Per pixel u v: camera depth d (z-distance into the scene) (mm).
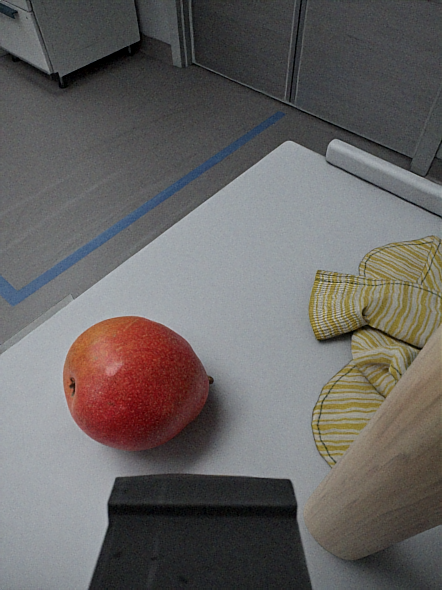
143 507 56
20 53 2318
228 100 2267
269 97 2279
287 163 411
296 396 271
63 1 2090
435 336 85
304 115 2173
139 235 1688
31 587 213
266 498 57
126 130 2117
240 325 303
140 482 59
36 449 254
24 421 264
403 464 108
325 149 2002
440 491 104
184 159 1972
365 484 134
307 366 283
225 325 303
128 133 2101
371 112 1930
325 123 2128
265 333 299
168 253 344
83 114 2207
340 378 274
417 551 220
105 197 1824
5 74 2466
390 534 149
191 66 2491
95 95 2316
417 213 367
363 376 275
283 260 338
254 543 52
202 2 2181
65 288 1537
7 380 280
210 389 274
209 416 264
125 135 2091
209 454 250
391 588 211
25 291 1531
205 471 245
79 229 1713
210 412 265
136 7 2431
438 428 88
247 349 291
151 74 2443
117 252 1637
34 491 240
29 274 1578
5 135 2106
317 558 219
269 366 284
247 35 2121
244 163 1949
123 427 205
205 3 2172
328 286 313
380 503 133
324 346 292
